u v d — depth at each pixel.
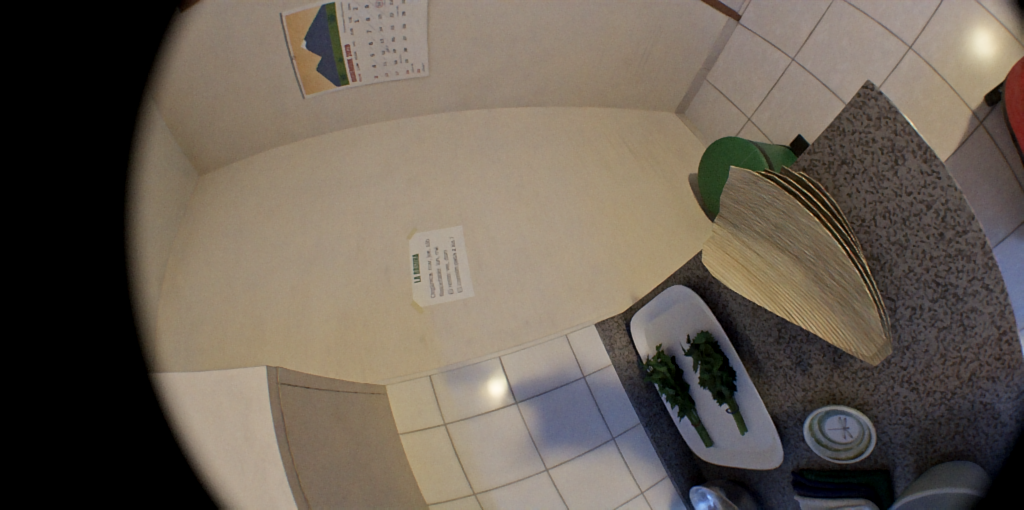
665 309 0.448
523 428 0.405
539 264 0.626
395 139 0.693
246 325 0.245
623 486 0.377
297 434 0.100
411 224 0.567
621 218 0.792
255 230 0.354
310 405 0.141
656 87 1.162
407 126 0.739
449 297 0.509
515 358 0.482
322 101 0.518
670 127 1.245
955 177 0.354
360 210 0.531
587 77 0.977
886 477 0.099
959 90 0.266
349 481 0.129
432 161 0.693
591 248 0.699
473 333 0.486
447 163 0.707
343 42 0.433
